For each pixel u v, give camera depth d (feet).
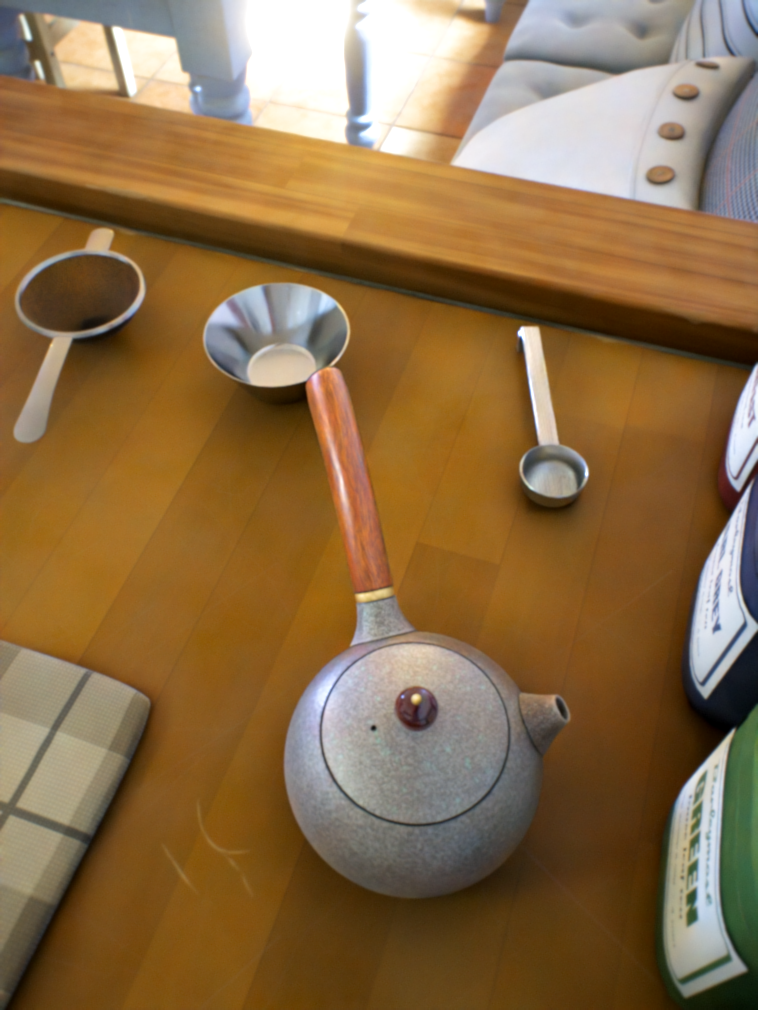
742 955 0.834
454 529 1.449
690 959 0.955
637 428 1.567
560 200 1.830
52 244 1.867
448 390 1.623
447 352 1.678
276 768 1.227
